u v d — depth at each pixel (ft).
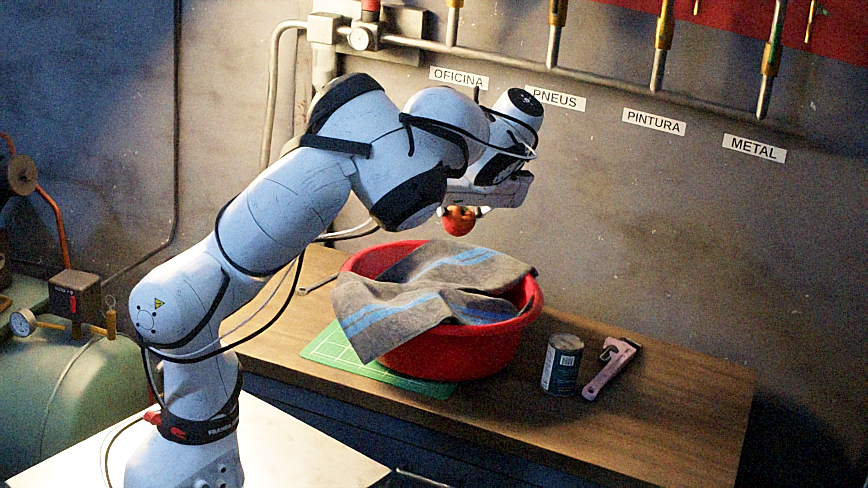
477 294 6.236
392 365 6.333
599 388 6.234
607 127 6.494
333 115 4.234
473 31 6.646
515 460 5.955
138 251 9.099
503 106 5.263
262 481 5.531
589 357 6.646
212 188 8.383
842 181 5.792
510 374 6.437
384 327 6.046
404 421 6.233
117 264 9.294
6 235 8.295
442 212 6.131
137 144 8.542
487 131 4.566
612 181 6.660
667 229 6.611
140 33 7.986
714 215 6.383
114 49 8.183
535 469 5.911
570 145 6.694
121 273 8.170
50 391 7.824
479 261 6.802
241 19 7.487
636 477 5.555
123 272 8.189
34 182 7.593
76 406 7.807
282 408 6.683
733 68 5.845
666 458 5.708
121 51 8.160
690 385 6.389
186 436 5.170
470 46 6.712
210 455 5.223
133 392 8.203
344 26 6.847
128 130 8.517
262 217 4.324
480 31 6.621
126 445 5.783
